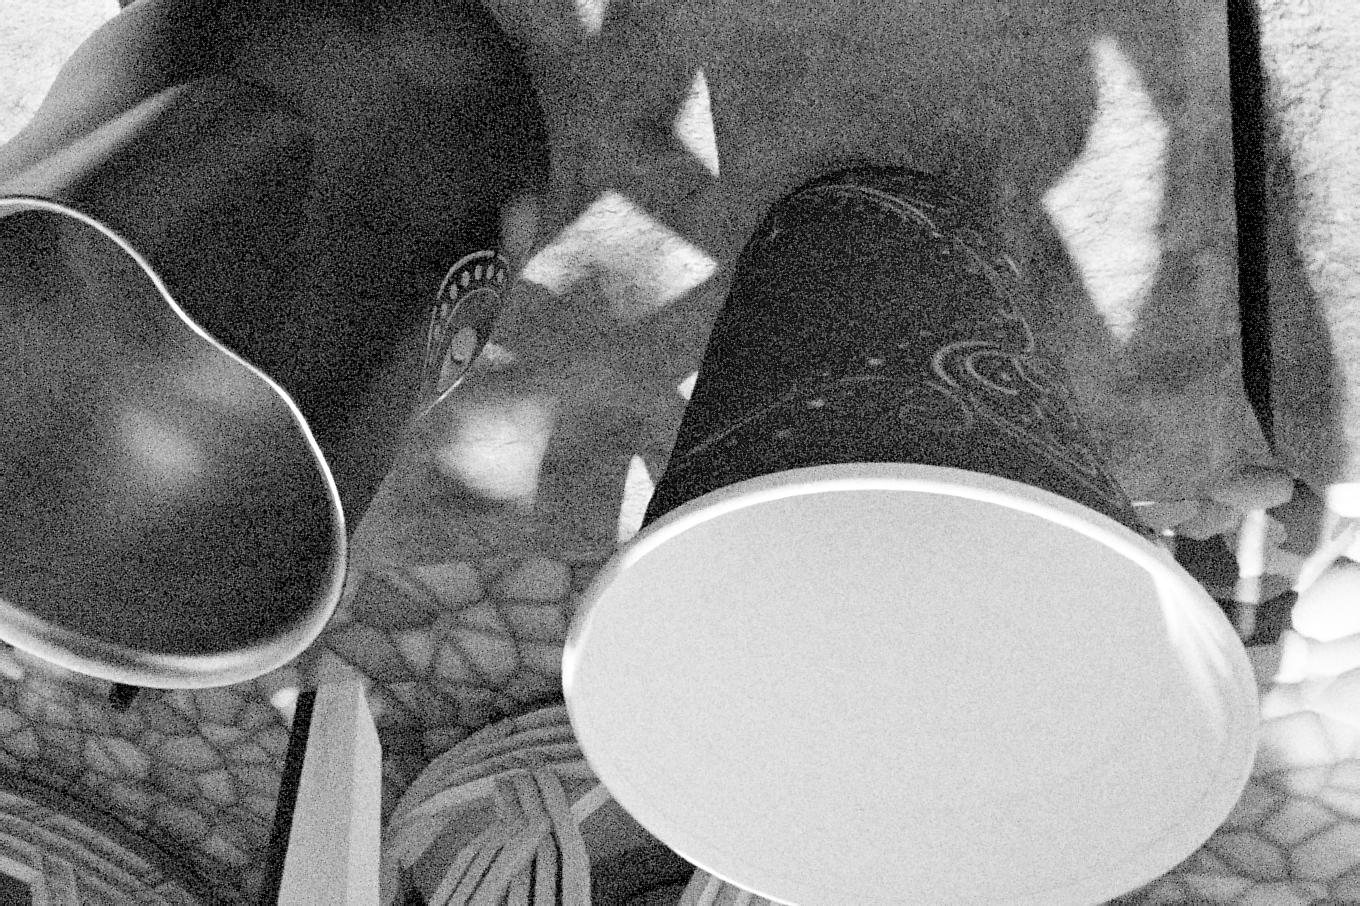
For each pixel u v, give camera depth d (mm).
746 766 180
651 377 262
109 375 224
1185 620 142
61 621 184
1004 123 214
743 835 175
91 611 187
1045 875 162
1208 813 144
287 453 224
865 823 177
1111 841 157
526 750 344
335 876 88
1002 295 182
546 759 336
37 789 472
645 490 280
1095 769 163
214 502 210
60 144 158
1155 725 155
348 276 163
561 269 253
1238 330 233
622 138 233
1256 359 249
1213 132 211
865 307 172
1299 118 206
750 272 206
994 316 174
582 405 271
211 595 190
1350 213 209
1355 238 211
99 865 454
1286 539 277
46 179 138
